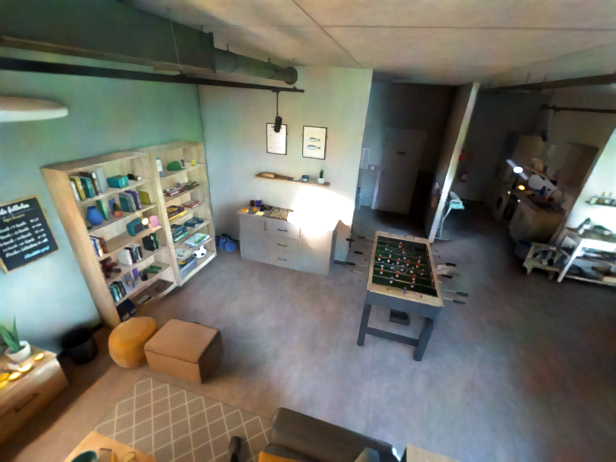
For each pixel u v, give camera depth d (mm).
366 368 2941
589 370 3083
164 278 3918
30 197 2321
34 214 2377
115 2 1134
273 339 3211
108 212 3029
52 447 2140
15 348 2252
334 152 3928
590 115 5077
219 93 4022
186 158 4023
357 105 3581
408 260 3337
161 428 2303
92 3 1053
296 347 3130
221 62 2106
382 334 3055
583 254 4415
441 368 2995
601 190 4268
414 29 1376
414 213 6906
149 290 3714
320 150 3957
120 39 1181
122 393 2548
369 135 6409
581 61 1925
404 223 6464
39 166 2363
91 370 2731
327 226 4007
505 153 7090
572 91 4787
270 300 3808
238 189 4648
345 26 1407
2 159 2125
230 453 2119
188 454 2151
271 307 3685
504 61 2149
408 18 1203
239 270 4394
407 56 2235
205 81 1553
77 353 2683
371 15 1196
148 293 3660
